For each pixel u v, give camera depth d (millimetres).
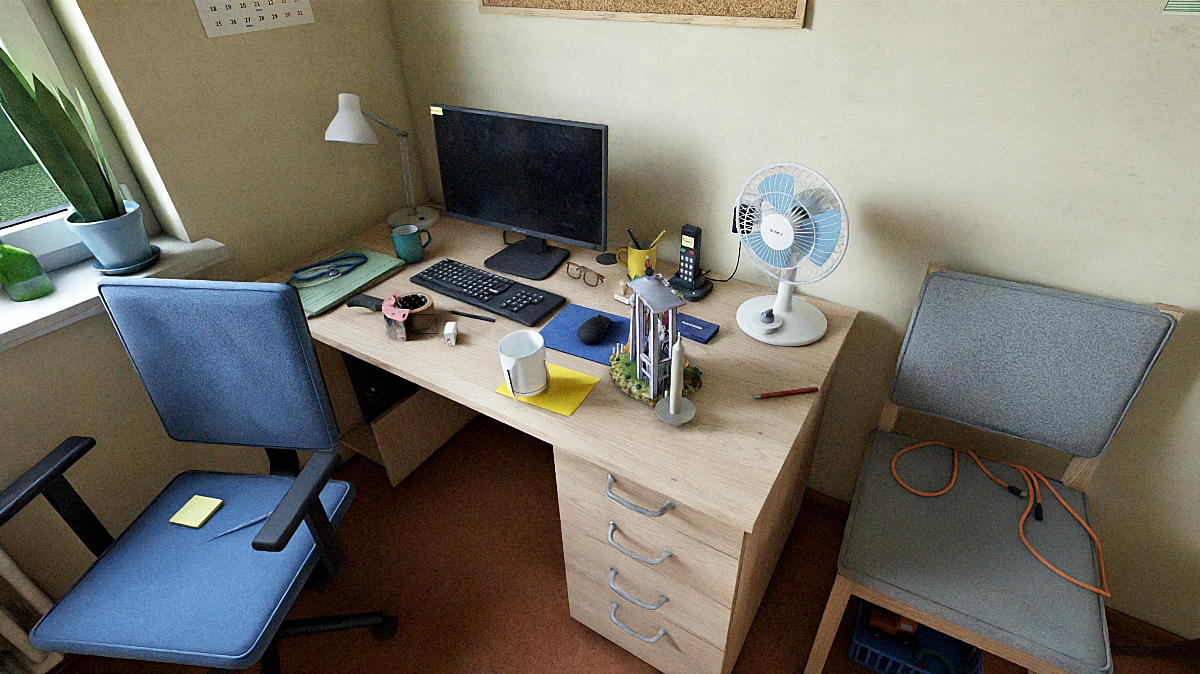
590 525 1311
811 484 1899
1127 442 1344
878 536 1252
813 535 1821
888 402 1472
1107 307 1174
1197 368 1208
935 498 1330
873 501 1325
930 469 1390
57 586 1526
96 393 1474
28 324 1256
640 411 1196
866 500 1330
